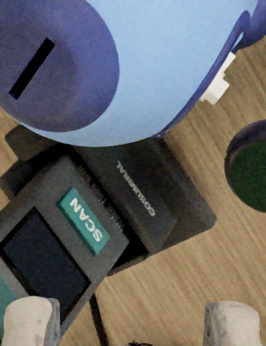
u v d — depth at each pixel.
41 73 0.402
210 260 0.671
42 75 0.402
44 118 0.413
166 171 0.631
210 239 0.663
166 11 0.404
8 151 0.694
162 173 0.633
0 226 0.545
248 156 0.446
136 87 0.410
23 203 0.566
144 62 0.405
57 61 0.396
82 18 0.391
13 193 0.617
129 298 0.715
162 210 0.638
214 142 0.626
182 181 0.633
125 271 0.704
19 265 0.539
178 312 0.703
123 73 0.404
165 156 0.629
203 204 0.640
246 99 0.603
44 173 0.599
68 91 0.401
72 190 0.595
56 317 0.247
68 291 0.561
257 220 0.641
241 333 0.236
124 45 0.399
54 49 0.394
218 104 0.612
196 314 0.698
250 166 0.448
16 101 0.414
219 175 0.636
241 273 0.666
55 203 0.585
